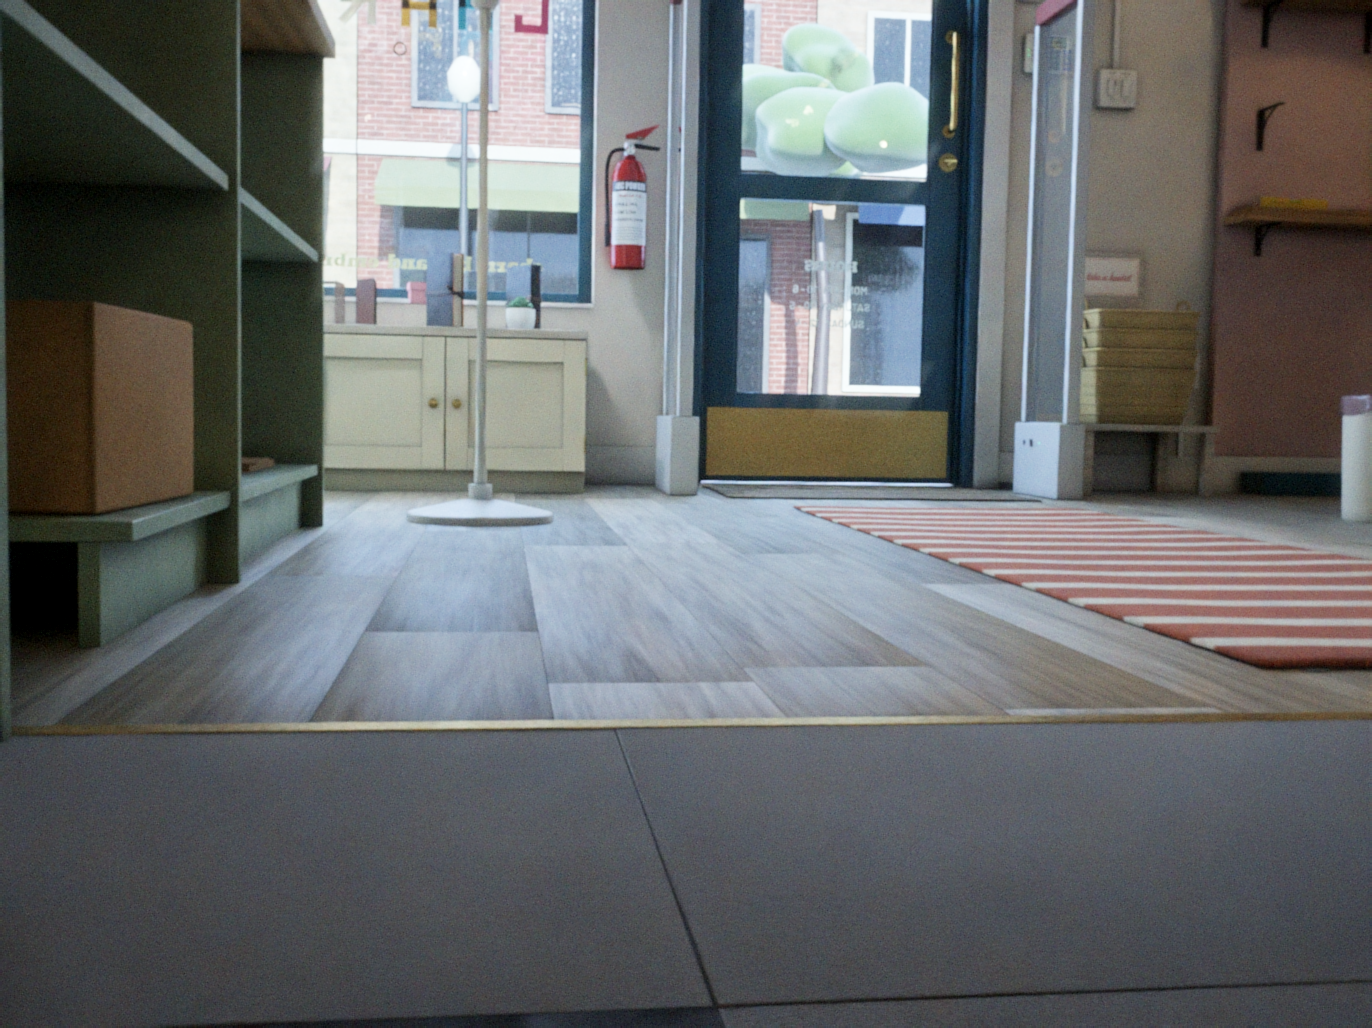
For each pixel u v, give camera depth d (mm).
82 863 712
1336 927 656
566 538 2551
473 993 564
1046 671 1304
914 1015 551
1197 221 4643
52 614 1532
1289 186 4631
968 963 604
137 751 942
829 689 1198
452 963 594
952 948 620
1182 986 584
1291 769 954
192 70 1770
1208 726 1083
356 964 591
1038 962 606
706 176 4461
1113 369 4305
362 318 4159
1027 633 1532
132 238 1775
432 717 1061
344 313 4298
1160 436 4633
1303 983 590
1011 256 4567
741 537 2641
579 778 896
